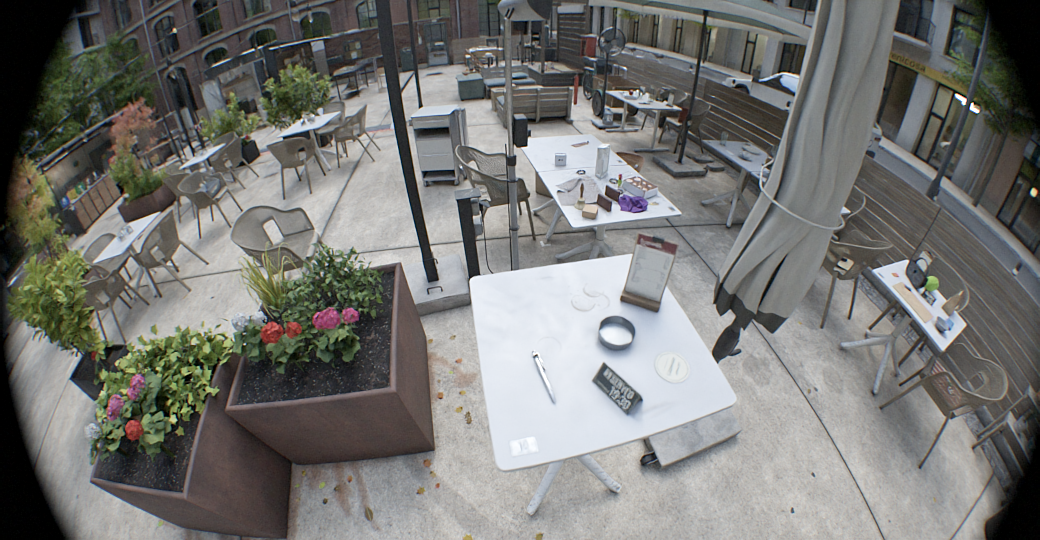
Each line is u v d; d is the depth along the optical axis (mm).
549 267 1084
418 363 1733
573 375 792
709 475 1495
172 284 2626
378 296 1517
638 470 1559
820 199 723
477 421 1788
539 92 5141
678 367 795
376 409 1238
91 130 4292
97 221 4629
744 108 3917
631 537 1304
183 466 788
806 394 1778
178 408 964
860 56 463
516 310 949
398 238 3083
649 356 826
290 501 1338
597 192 2161
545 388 767
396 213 3427
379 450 1501
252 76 10069
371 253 2920
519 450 656
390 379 1224
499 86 7066
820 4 490
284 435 1243
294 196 3925
